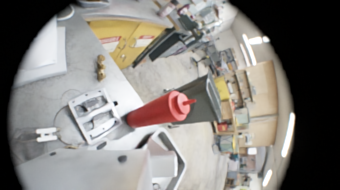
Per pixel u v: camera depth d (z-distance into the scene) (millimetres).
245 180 4098
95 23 292
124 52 790
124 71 1285
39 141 125
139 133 296
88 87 214
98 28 336
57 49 145
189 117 1259
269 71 1388
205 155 2691
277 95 1504
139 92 1411
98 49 234
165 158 77
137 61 1263
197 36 814
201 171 2435
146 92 1498
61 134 165
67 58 177
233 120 2507
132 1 364
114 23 366
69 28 168
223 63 4462
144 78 1510
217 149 3665
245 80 2046
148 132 318
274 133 2036
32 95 124
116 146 245
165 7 439
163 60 1938
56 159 51
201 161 2469
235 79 2241
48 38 93
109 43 523
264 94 1820
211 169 3013
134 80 1379
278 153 1723
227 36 4078
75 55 190
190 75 2742
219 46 4874
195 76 3025
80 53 199
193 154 2195
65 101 176
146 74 1550
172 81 2015
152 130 330
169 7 432
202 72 3756
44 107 144
